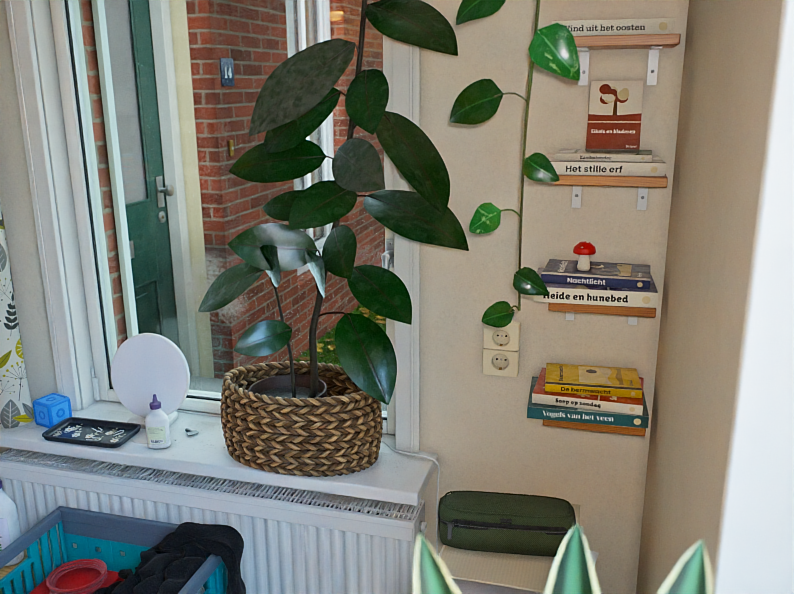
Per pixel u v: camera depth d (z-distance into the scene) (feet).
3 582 5.677
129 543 6.144
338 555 5.920
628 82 4.920
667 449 4.112
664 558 3.869
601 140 4.874
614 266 5.140
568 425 5.099
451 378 5.848
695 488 2.886
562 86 5.076
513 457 5.880
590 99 4.957
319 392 6.105
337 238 5.227
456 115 4.128
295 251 5.386
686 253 3.823
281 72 5.005
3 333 6.256
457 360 5.796
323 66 4.884
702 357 2.945
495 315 4.395
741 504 2.211
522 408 5.754
